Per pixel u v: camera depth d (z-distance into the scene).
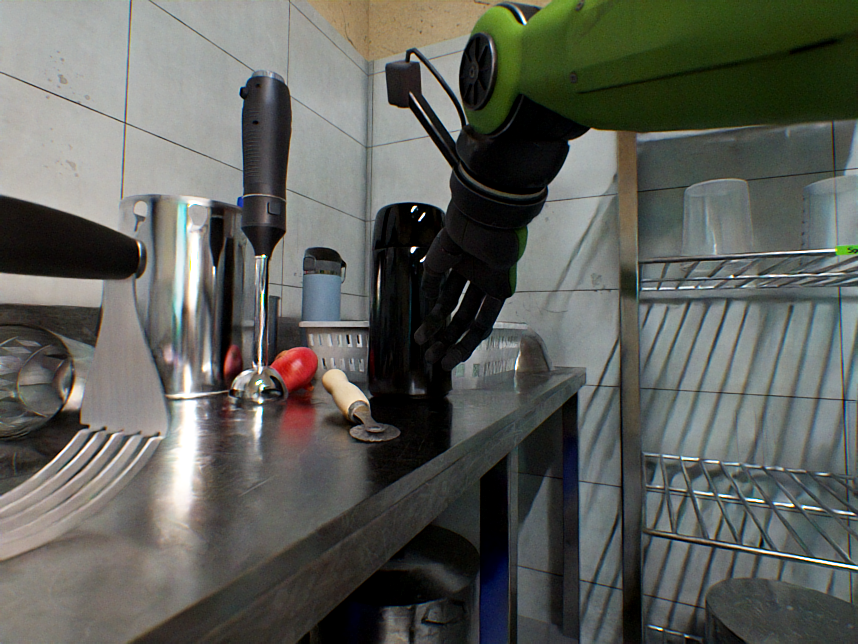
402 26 1.498
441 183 1.405
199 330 0.570
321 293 0.931
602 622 1.154
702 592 1.067
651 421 1.130
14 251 0.178
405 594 0.802
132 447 0.225
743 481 1.044
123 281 0.231
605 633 1.150
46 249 0.188
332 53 1.363
